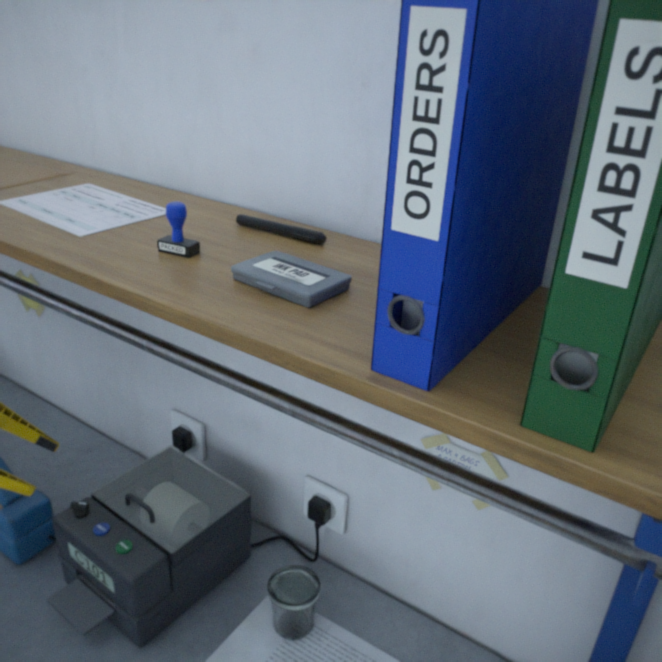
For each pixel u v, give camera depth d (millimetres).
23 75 1136
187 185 1000
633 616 763
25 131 1192
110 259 732
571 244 406
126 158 1058
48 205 899
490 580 938
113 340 1274
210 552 1009
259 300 652
